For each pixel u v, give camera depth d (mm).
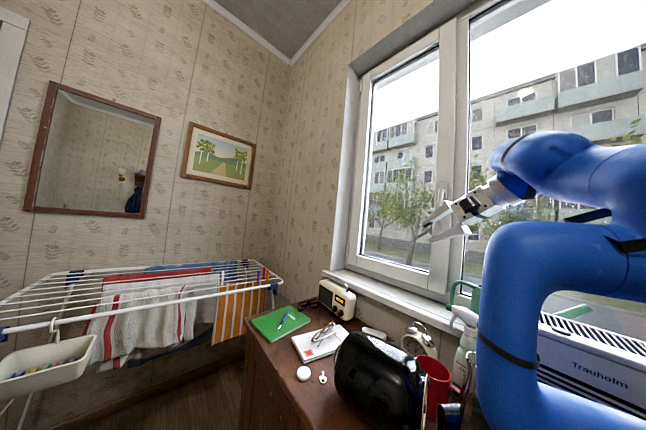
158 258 1052
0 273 681
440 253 658
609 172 165
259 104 1470
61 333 793
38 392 745
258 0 1152
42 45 732
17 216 708
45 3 730
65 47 776
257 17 1264
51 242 772
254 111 1443
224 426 926
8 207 692
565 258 159
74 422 809
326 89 1180
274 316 710
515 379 165
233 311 938
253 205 1468
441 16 727
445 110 694
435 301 670
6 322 691
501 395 172
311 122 1274
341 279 852
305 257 1148
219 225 1292
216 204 1275
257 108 1459
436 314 566
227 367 1308
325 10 1179
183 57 1098
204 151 1201
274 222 1538
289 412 430
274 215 1552
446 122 688
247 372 653
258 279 968
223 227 1312
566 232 167
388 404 302
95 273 871
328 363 509
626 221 154
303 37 1391
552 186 235
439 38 737
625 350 247
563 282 162
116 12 883
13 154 696
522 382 162
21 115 705
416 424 284
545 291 167
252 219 1465
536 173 247
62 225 794
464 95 664
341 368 376
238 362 1368
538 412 156
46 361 483
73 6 784
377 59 981
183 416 945
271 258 1509
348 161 1052
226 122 1299
